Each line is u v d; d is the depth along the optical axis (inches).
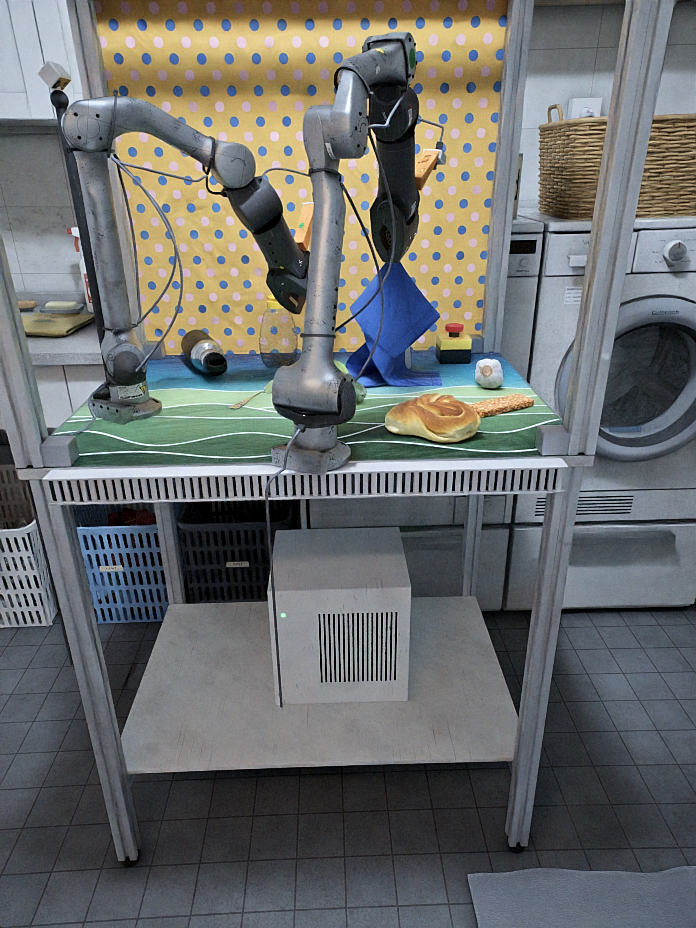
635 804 57.95
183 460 38.67
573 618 81.02
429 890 51.36
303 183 54.54
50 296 84.69
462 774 60.74
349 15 49.83
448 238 56.67
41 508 39.51
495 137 53.50
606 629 79.09
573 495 40.07
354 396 36.34
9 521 94.70
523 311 65.11
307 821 56.68
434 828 55.96
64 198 80.48
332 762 51.27
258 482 37.53
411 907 50.25
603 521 76.99
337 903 50.57
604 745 63.62
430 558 77.22
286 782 60.20
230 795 59.10
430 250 57.04
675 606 82.23
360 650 54.37
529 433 41.75
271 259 47.12
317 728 54.27
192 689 58.52
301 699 56.45
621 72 31.23
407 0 49.55
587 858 53.60
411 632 65.09
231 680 59.43
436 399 42.66
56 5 61.72
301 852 54.22
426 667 60.58
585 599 80.42
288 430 42.83
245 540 84.55
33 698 70.31
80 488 37.40
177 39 50.21
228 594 84.65
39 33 62.58
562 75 76.69
